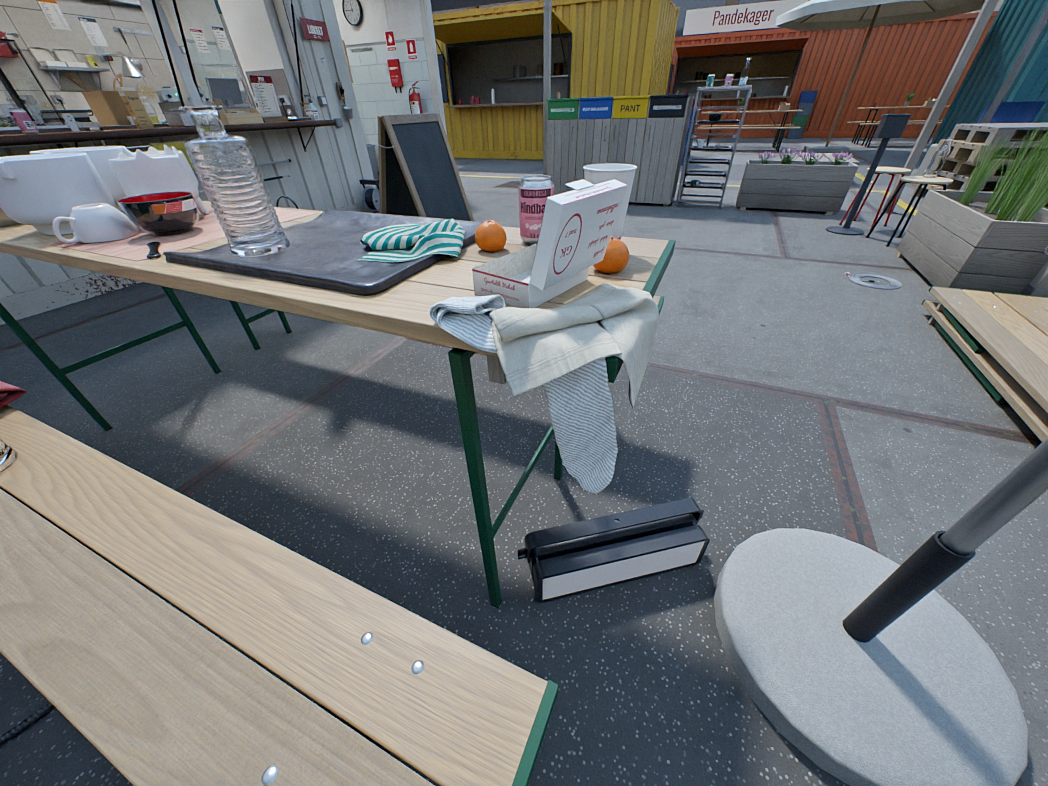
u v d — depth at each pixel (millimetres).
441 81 8910
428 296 575
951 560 634
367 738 428
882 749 686
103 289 2759
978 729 705
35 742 780
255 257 749
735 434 1451
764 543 1010
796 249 3211
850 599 892
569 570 910
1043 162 2125
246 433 1521
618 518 974
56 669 464
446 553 1091
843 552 985
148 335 1608
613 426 471
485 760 390
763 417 1525
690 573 1028
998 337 1672
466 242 773
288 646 478
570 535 940
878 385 1676
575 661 872
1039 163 2145
